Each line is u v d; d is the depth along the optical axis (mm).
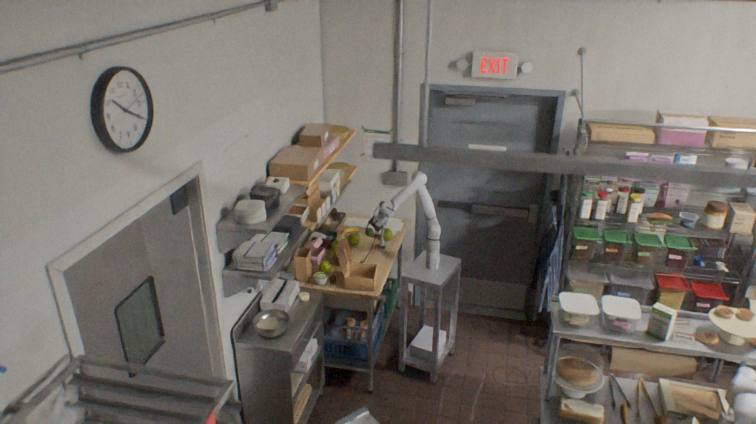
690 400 3006
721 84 4058
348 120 4795
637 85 4183
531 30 4186
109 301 2438
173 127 2659
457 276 4428
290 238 3605
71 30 1987
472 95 4585
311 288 4037
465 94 4540
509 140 4671
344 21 4459
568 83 4284
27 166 1862
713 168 1537
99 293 2370
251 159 3522
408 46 4431
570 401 2917
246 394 3653
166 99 2582
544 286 4356
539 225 4808
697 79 4078
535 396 4347
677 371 2788
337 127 4639
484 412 4199
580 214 4172
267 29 3559
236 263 3276
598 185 4398
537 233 4916
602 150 4434
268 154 3770
